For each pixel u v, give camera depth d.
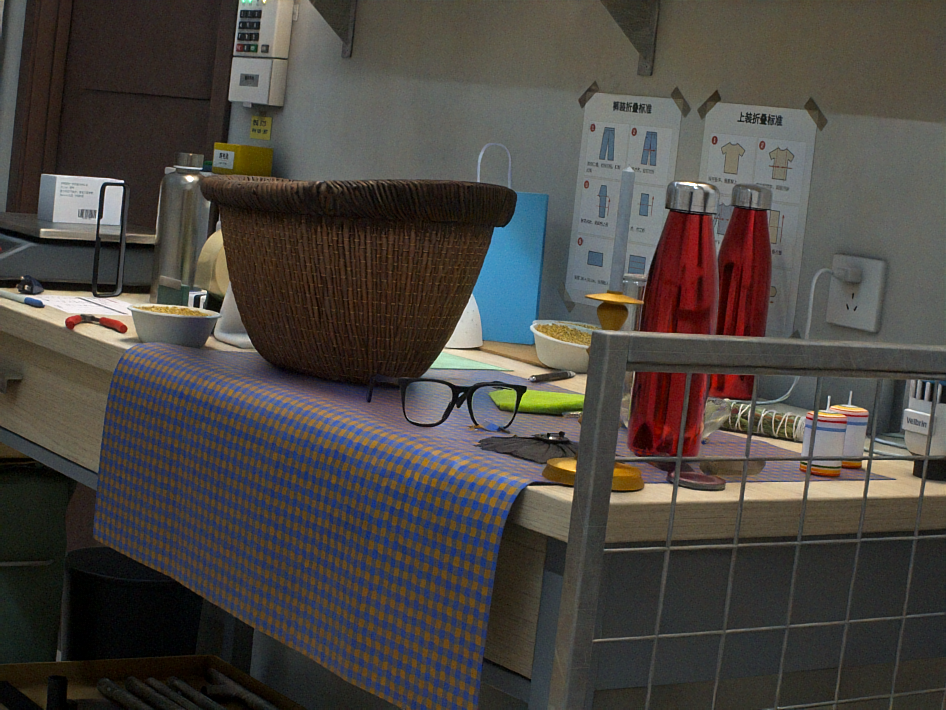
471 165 3.111
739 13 2.619
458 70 3.145
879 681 2.389
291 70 3.571
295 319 2.211
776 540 1.843
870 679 2.402
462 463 1.795
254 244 2.223
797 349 1.646
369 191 2.114
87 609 3.560
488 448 1.864
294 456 1.994
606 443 1.550
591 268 2.863
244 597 2.060
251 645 3.541
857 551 1.737
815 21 2.503
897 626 1.955
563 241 2.918
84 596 3.561
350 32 3.403
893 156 2.392
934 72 2.338
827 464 1.936
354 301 2.172
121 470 2.305
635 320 2.105
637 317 2.105
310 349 2.220
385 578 1.841
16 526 3.381
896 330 2.384
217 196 2.232
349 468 1.911
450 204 2.141
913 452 2.003
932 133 2.340
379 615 1.846
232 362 2.274
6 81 4.675
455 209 2.150
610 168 2.832
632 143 2.794
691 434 1.912
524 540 1.769
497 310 2.846
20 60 4.572
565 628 1.568
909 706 2.348
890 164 2.396
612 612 1.746
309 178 3.509
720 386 2.458
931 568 1.970
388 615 1.835
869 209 2.424
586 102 2.879
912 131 2.367
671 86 2.729
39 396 2.646
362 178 3.367
